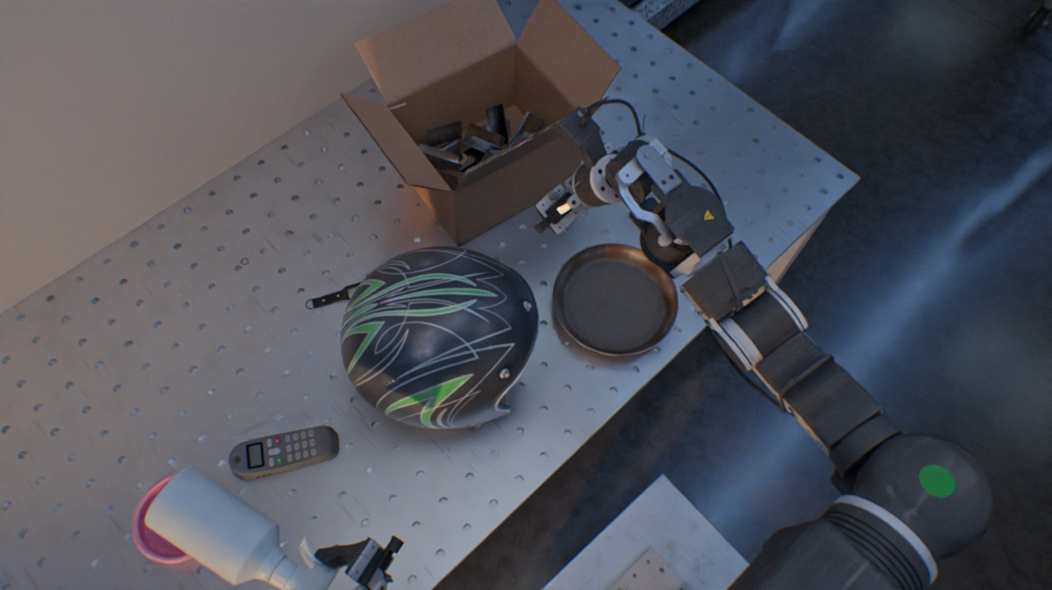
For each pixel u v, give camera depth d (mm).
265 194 1334
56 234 1183
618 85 1477
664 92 1473
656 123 1436
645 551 1334
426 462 1122
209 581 1037
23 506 1075
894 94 2480
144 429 1132
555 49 1246
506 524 1806
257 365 1185
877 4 2675
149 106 1146
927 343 2062
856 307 2108
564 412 1164
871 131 2404
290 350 1198
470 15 1267
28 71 977
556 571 1760
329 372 1183
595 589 1302
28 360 1177
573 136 845
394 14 1391
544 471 1121
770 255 1307
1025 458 1920
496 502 1110
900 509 640
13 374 1166
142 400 1153
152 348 1193
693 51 2542
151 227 1296
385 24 1392
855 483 726
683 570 1321
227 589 1033
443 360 945
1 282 1170
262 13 1178
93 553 1049
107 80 1066
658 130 1428
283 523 1075
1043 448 1934
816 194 1370
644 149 791
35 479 1093
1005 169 2349
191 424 1138
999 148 2388
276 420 1152
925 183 2315
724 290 783
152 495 1066
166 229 1295
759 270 781
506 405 1074
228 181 1345
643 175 803
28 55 963
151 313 1221
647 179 806
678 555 1332
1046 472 1905
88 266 1257
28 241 1154
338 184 1349
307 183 1348
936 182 2318
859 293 2129
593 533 1802
